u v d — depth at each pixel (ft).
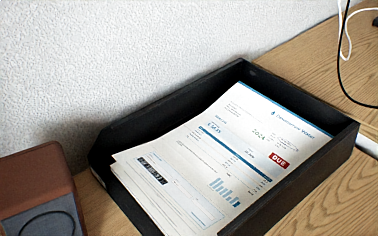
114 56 1.963
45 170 1.410
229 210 1.713
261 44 2.801
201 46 2.373
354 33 2.988
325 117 2.077
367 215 1.771
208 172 1.908
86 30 1.796
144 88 2.198
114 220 1.754
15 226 1.304
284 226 1.725
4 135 1.745
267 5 2.651
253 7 2.557
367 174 1.963
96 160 1.959
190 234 1.553
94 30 1.824
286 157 1.964
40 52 1.692
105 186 1.857
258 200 1.556
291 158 1.955
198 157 1.989
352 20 3.161
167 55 2.210
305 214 1.775
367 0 3.464
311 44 2.864
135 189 1.833
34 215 1.320
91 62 1.887
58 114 1.887
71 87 1.871
